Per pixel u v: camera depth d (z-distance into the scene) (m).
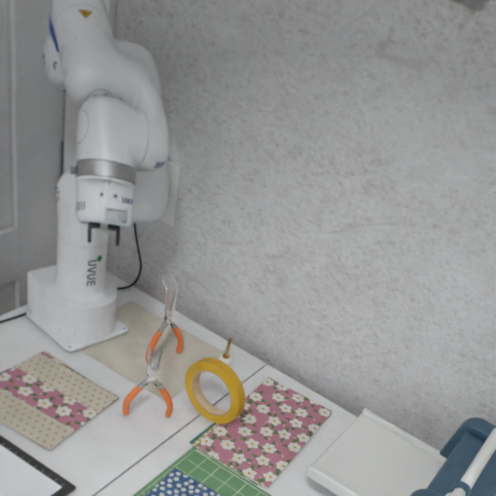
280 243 1.248
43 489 0.983
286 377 1.324
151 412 1.161
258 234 1.261
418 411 1.285
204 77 1.156
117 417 1.133
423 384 1.250
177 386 1.224
